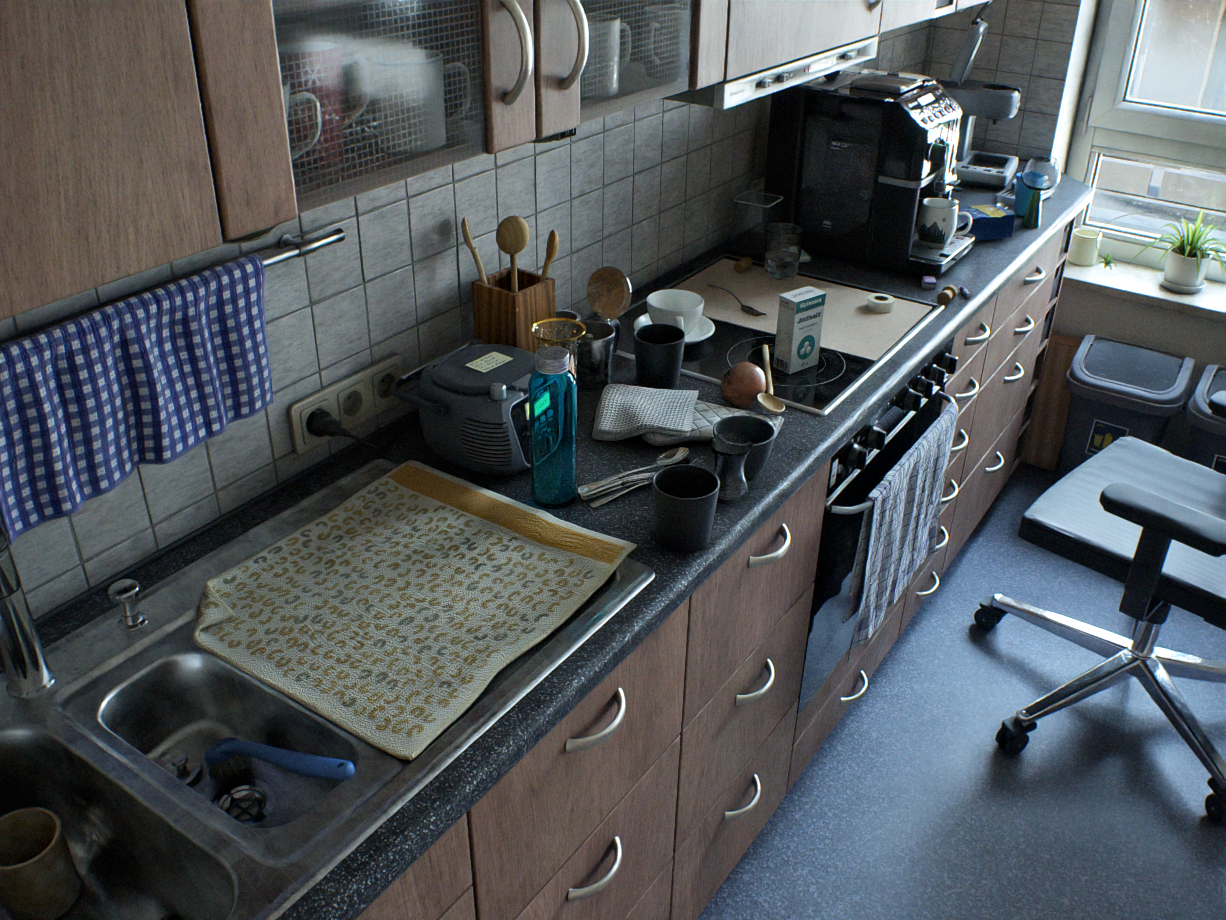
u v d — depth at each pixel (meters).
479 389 1.523
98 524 1.308
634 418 1.673
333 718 1.147
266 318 1.435
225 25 0.880
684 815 1.683
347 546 1.419
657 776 1.536
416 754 1.099
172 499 1.392
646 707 1.428
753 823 2.023
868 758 2.387
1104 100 3.186
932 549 2.338
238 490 1.482
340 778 1.077
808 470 1.629
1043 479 3.437
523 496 1.532
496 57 1.167
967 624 2.798
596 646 1.254
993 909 2.044
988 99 2.860
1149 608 2.175
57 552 1.270
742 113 2.369
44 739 1.123
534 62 1.232
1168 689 2.389
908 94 2.237
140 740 1.228
